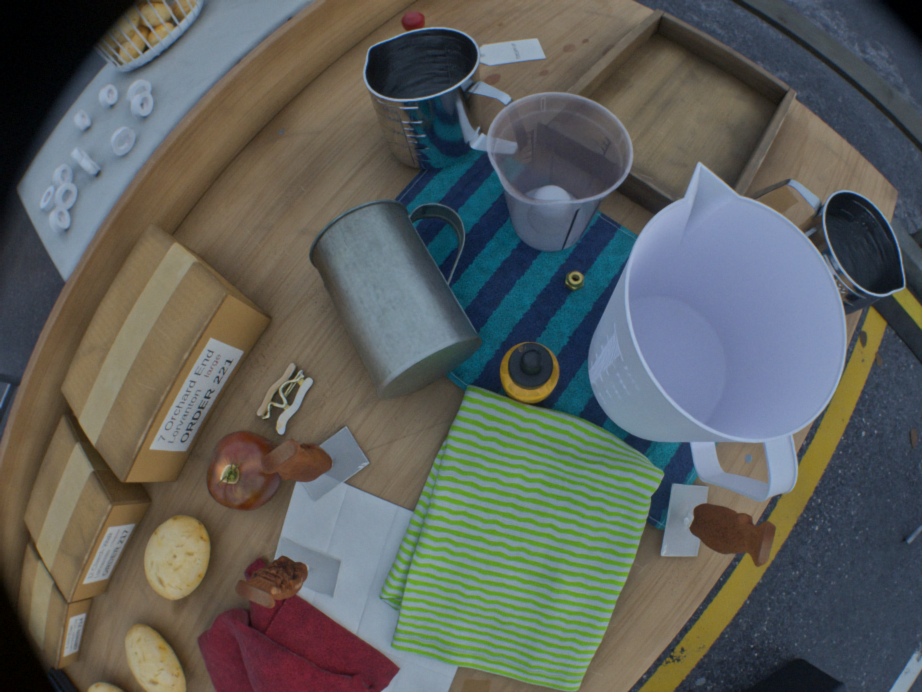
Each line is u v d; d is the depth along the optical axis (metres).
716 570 0.437
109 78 0.664
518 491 0.440
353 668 0.411
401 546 0.430
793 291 0.314
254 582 0.331
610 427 0.451
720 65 0.505
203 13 0.677
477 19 0.527
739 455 0.452
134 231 0.419
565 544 0.428
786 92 0.471
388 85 0.431
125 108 0.641
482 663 0.423
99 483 0.370
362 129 0.501
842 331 0.265
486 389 0.444
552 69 0.512
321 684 0.378
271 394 0.453
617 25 0.527
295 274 0.477
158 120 0.629
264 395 0.460
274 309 0.472
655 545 0.442
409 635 0.421
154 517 0.442
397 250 0.378
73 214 0.608
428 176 0.485
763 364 0.376
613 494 0.416
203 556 0.404
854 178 0.498
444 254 0.474
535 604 0.424
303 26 0.421
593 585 0.421
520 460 0.435
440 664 0.425
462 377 0.458
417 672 0.423
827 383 0.268
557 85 0.508
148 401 0.359
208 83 0.640
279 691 0.363
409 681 0.422
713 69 0.509
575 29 0.524
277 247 0.481
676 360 0.455
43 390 0.386
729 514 0.366
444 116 0.395
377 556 0.439
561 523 0.433
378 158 0.494
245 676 0.400
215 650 0.391
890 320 1.327
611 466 0.415
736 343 0.423
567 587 0.420
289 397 0.460
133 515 0.417
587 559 0.425
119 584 0.430
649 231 0.283
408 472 0.451
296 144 0.500
